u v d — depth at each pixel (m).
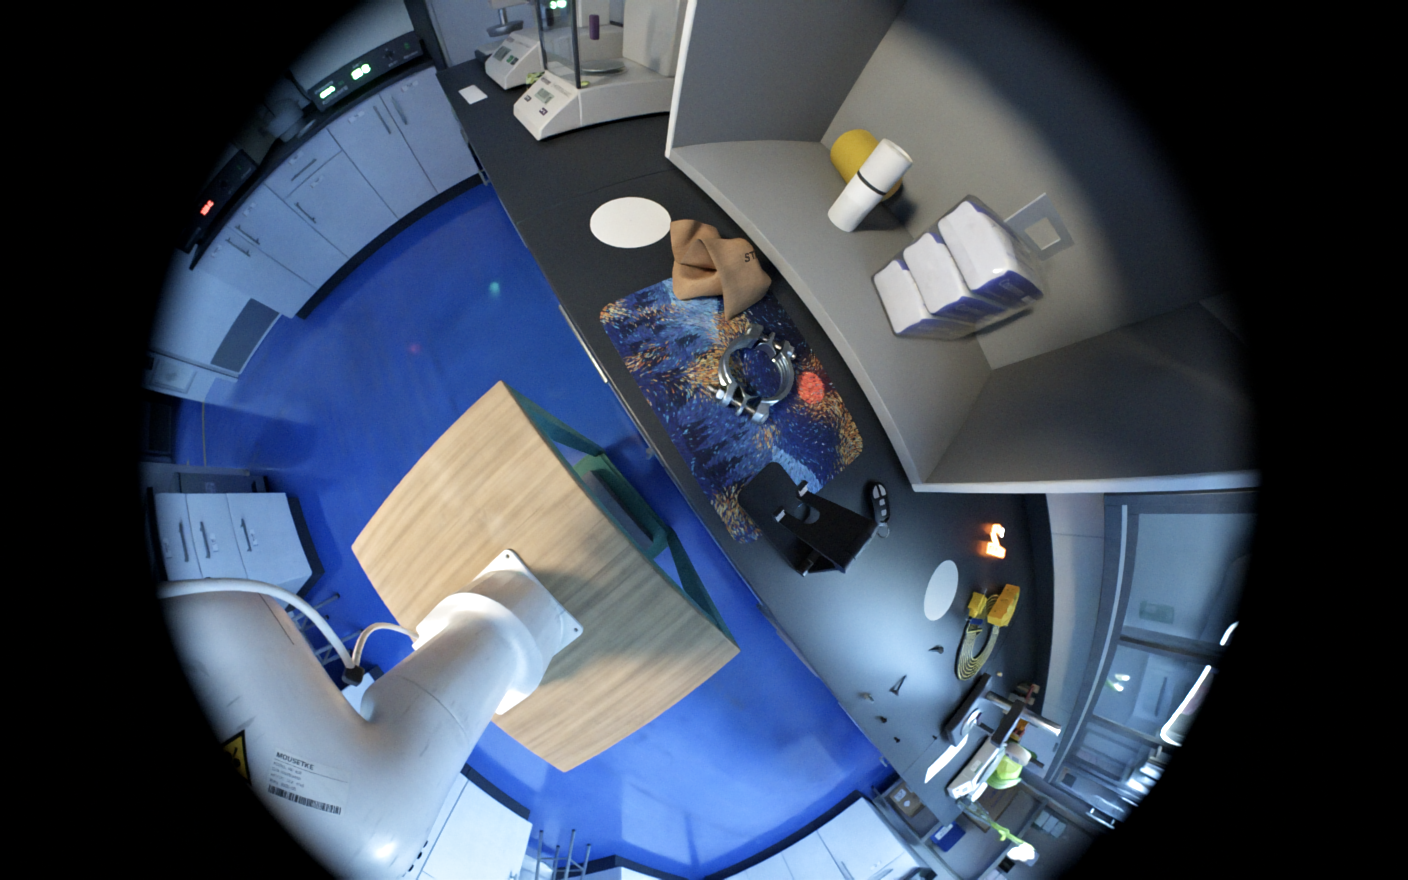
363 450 0.817
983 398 0.353
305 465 0.689
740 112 0.267
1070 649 0.340
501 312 1.036
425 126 0.498
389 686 0.072
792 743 1.086
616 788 0.865
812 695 1.141
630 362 0.281
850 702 0.293
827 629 0.296
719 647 0.291
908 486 0.344
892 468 0.339
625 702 0.260
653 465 1.113
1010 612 0.348
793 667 1.138
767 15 0.107
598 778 0.859
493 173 0.265
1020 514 0.436
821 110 0.294
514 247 1.071
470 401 0.976
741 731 1.046
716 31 0.126
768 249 0.313
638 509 0.939
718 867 0.827
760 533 0.290
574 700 0.247
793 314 0.331
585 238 0.286
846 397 0.333
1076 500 0.316
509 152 0.274
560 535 0.271
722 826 0.918
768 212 0.312
